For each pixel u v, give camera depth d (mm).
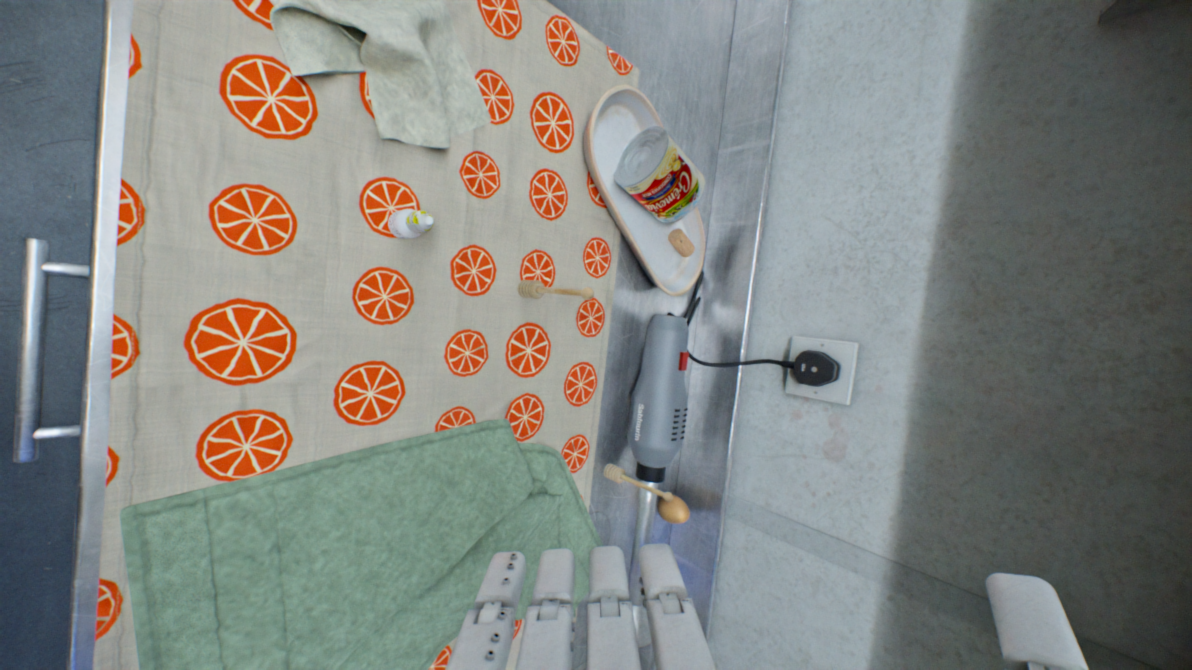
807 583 613
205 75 294
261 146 318
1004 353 480
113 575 290
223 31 297
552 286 518
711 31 680
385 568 404
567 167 514
